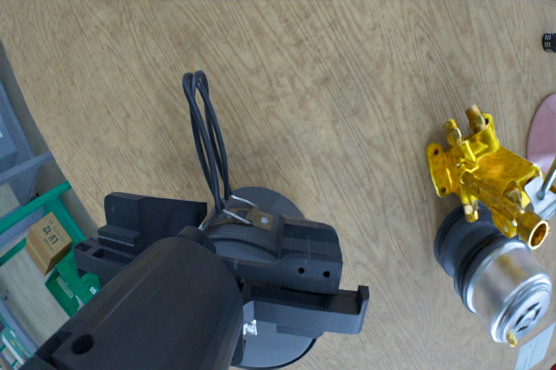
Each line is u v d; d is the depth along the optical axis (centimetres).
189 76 14.5
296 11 19.1
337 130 22.4
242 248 16.3
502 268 15.9
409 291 28.4
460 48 18.2
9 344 80.0
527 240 10.0
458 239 22.3
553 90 17.2
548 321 29.1
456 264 21.9
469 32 17.5
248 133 23.4
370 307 29.9
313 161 23.7
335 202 25.0
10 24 20.7
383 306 29.7
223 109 22.9
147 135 24.7
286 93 21.7
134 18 20.3
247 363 21.5
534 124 18.6
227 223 18.7
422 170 22.7
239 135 23.6
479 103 19.5
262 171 24.7
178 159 25.3
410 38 18.6
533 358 33.1
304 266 9.7
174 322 5.8
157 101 23.2
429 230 25.0
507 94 18.7
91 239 12.1
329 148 23.1
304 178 24.5
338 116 21.9
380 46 19.3
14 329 66.3
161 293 6.3
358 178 23.8
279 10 19.2
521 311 13.6
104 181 27.7
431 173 21.9
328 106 21.7
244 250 16.3
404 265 27.0
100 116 24.5
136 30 20.8
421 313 29.6
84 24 20.7
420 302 28.9
